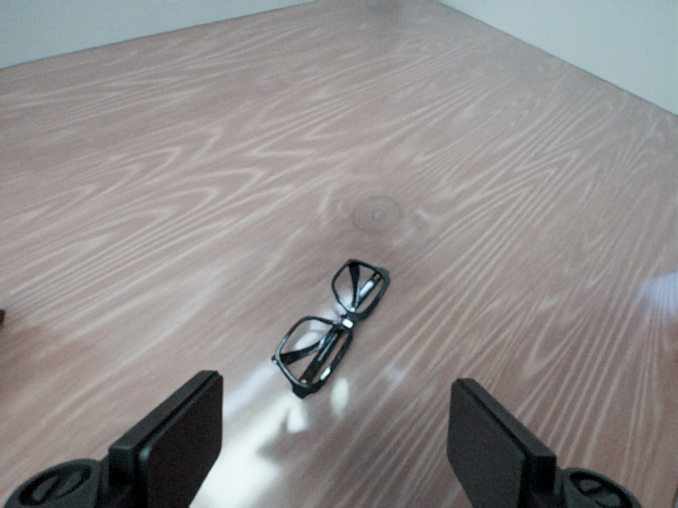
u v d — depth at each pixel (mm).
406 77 496
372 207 325
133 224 277
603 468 213
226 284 256
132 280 248
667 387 253
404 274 283
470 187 363
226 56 463
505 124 453
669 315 295
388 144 390
